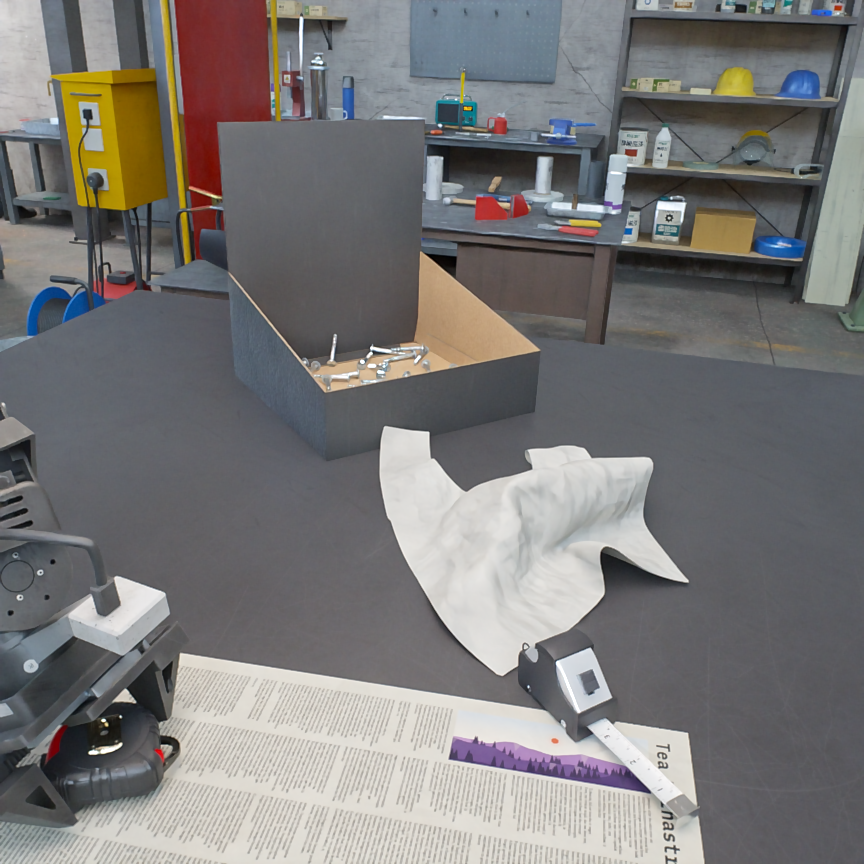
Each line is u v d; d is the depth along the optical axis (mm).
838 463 986
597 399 1136
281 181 1094
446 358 1242
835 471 967
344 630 680
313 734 578
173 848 494
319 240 1155
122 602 440
